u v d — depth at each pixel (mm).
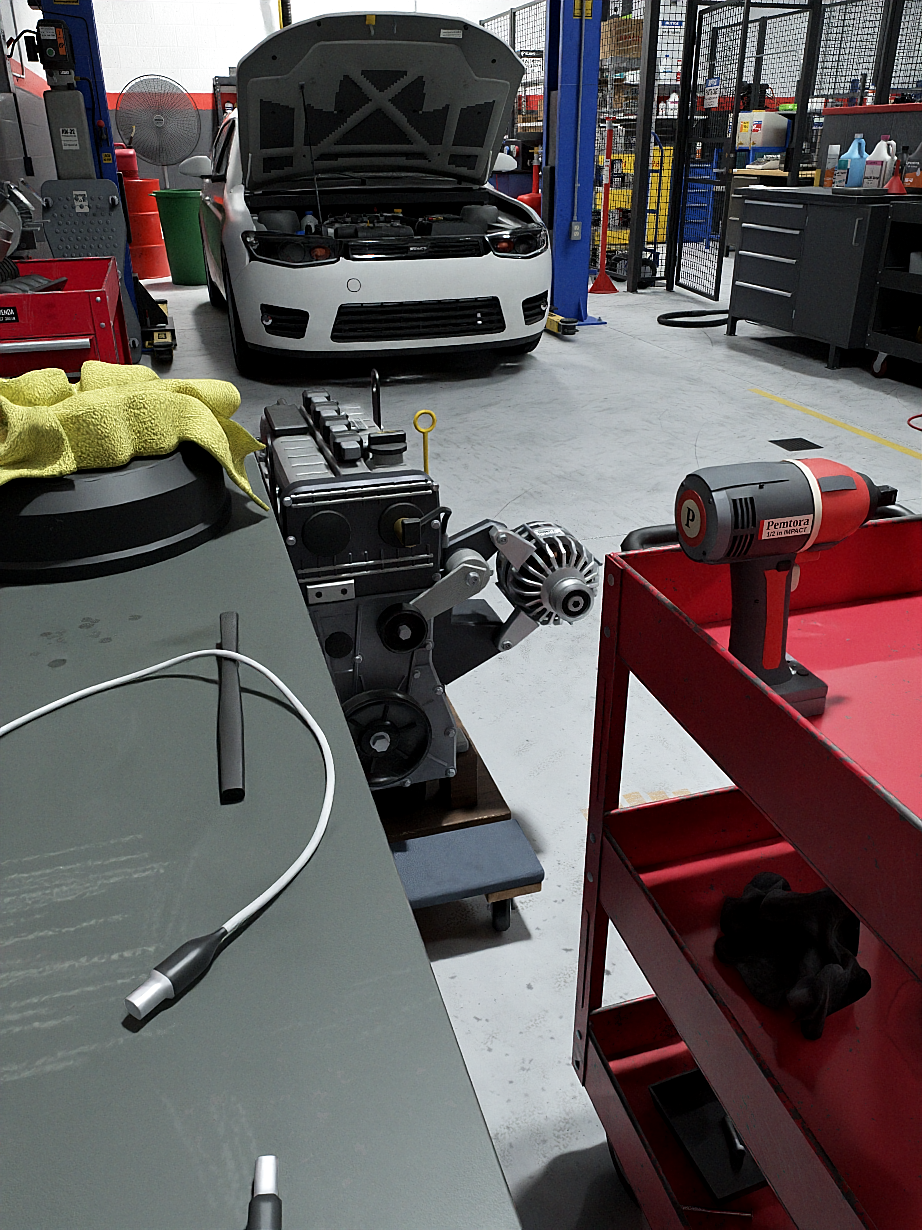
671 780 1905
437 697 1444
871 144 5606
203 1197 290
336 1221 284
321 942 384
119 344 2711
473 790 1610
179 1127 311
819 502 678
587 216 6488
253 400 4776
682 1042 1166
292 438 1467
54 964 374
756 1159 730
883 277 4930
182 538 747
